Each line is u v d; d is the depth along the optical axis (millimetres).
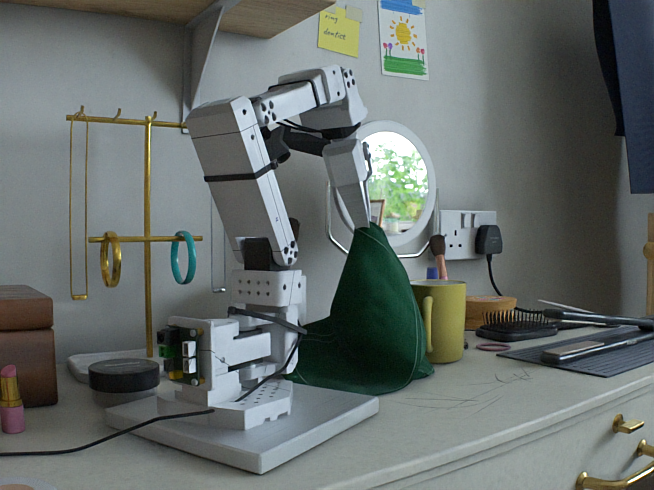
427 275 944
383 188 828
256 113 456
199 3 691
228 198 476
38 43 662
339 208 790
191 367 407
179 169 769
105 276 683
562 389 557
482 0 1102
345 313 608
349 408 468
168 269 761
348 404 479
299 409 465
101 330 711
